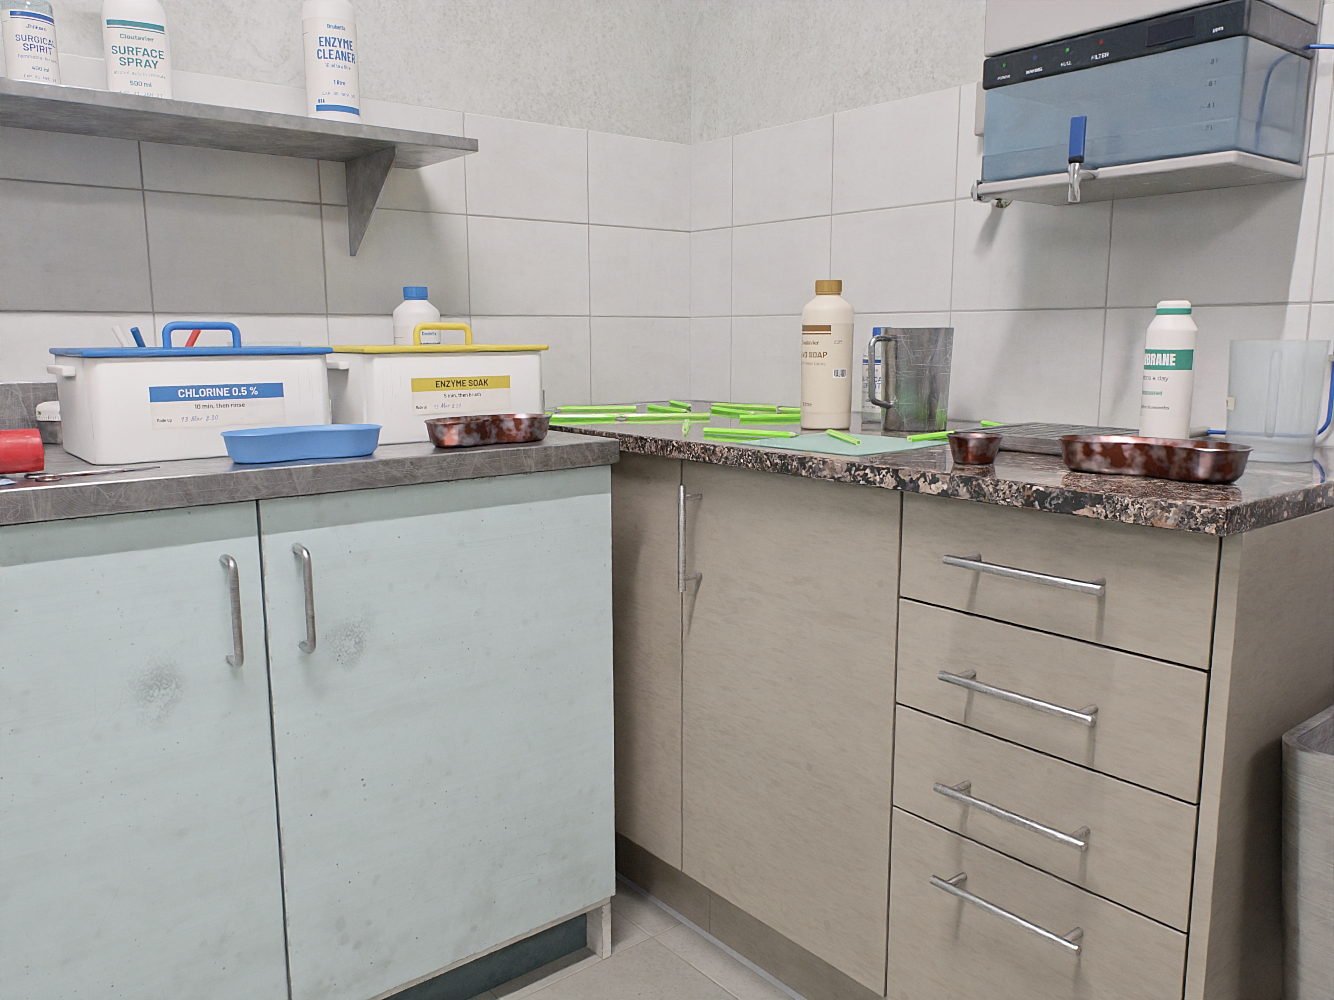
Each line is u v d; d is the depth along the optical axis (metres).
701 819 1.713
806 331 1.745
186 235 1.774
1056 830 1.154
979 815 1.279
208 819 1.311
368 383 1.514
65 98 1.424
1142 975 1.134
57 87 1.417
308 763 1.385
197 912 1.317
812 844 1.514
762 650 1.555
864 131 2.033
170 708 1.265
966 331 1.899
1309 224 1.452
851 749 1.434
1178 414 1.302
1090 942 1.179
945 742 1.307
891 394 1.728
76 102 1.433
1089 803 1.161
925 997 1.377
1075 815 1.176
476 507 1.496
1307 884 1.025
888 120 1.986
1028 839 1.228
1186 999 1.098
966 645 1.267
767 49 2.218
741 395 2.383
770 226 2.257
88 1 1.649
